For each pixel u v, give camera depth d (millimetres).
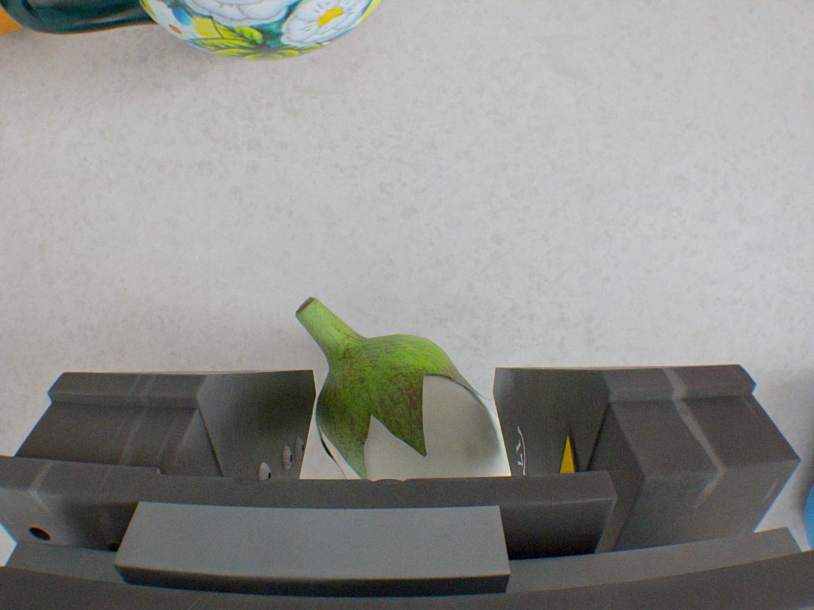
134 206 192
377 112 186
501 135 185
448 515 51
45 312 197
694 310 186
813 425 186
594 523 55
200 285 193
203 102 189
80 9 142
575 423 85
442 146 186
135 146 191
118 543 56
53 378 199
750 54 178
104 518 53
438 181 187
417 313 190
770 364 185
